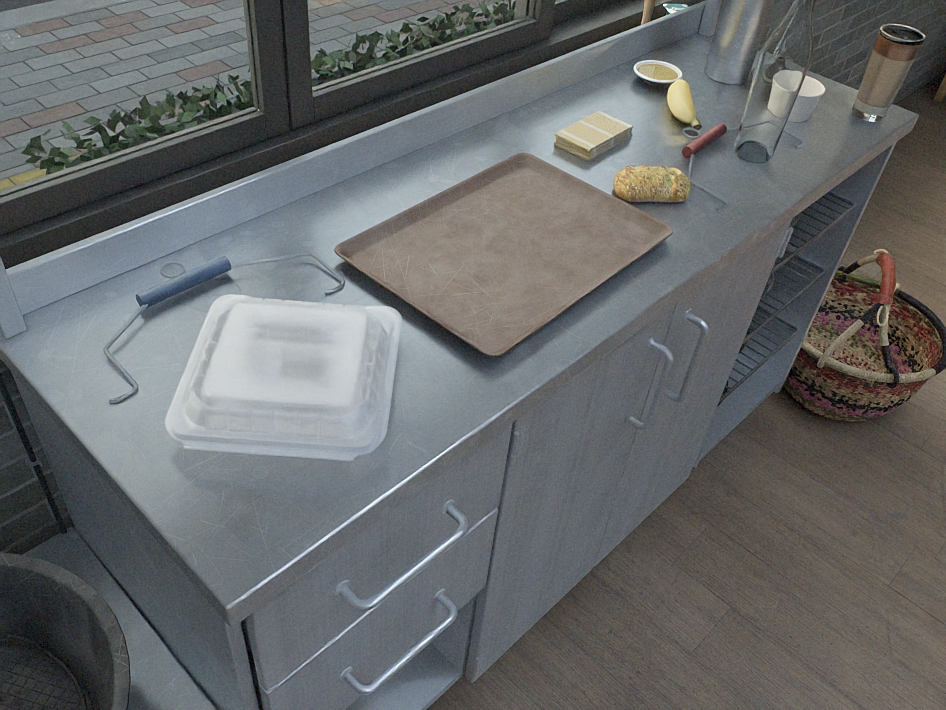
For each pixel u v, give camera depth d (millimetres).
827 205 1770
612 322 1063
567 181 1285
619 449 1374
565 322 1055
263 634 835
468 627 1367
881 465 2076
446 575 1110
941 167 3243
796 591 1790
